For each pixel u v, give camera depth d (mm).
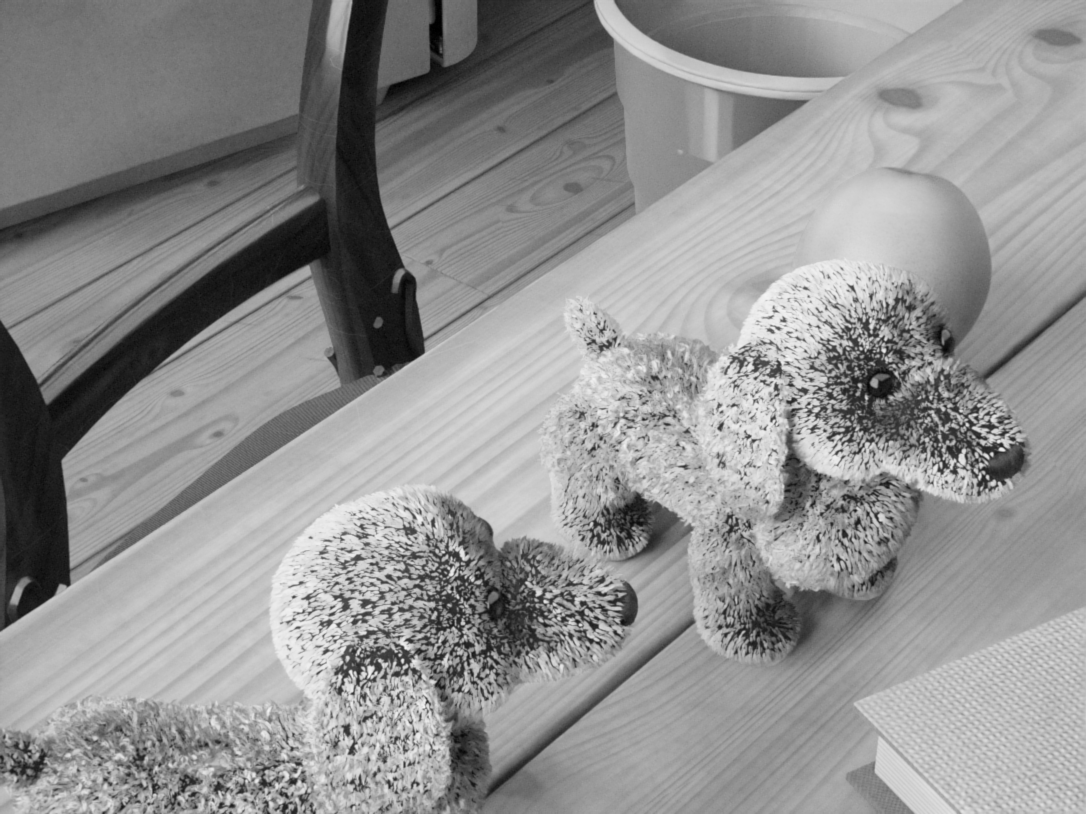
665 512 810
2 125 2244
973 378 688
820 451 694
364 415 850
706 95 1960
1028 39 1065
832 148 992
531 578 619
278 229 1259
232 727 651
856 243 832
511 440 839
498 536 799
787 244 937
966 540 800
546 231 2344
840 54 2212
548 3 2704
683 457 753
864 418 687
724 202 960
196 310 1224
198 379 2152
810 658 755
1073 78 1039
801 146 993
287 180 2411
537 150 2461
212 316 1236
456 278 2280
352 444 837
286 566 618
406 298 1350
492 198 2389
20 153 2269
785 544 724
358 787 612
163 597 774
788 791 711
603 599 626
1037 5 1089
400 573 601
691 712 736
